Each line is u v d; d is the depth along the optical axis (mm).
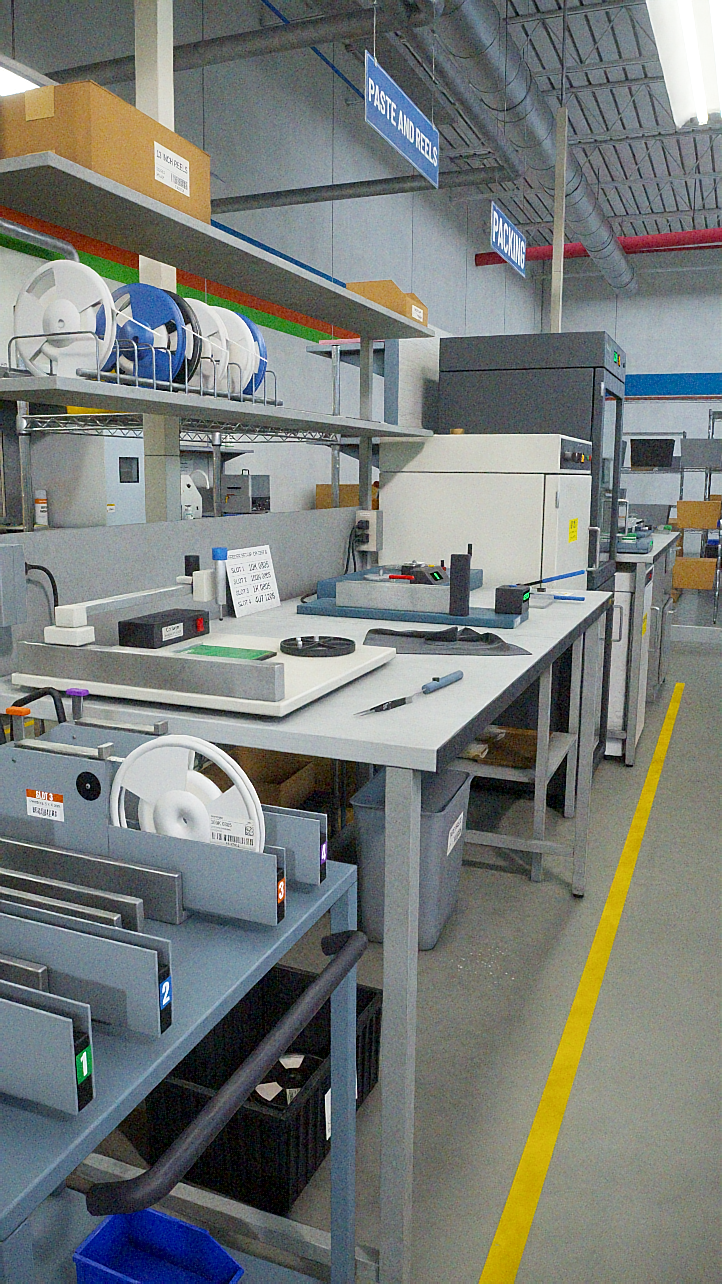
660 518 7616
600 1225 1482
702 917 2555
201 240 1532
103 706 1250
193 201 1471
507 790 3595
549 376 3154
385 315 2256
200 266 1727
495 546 2671
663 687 5372
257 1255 1420
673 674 5728
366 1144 1671
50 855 982
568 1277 1381
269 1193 1501
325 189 5955
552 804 3444
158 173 1370
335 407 2792
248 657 1411
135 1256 1233
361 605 2049
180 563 1863
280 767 3050
